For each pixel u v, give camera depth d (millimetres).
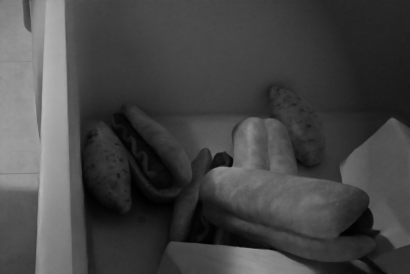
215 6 529
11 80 1668
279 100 575
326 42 562
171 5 527
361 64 583
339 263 372
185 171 468
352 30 553
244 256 343
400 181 361
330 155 575
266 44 562
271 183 360
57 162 123
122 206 478
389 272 335
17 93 1611
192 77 589
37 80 786
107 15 532
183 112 623
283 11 535
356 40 561
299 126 549
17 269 1097
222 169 418
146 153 500
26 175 1322
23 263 1109
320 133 548
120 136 551
